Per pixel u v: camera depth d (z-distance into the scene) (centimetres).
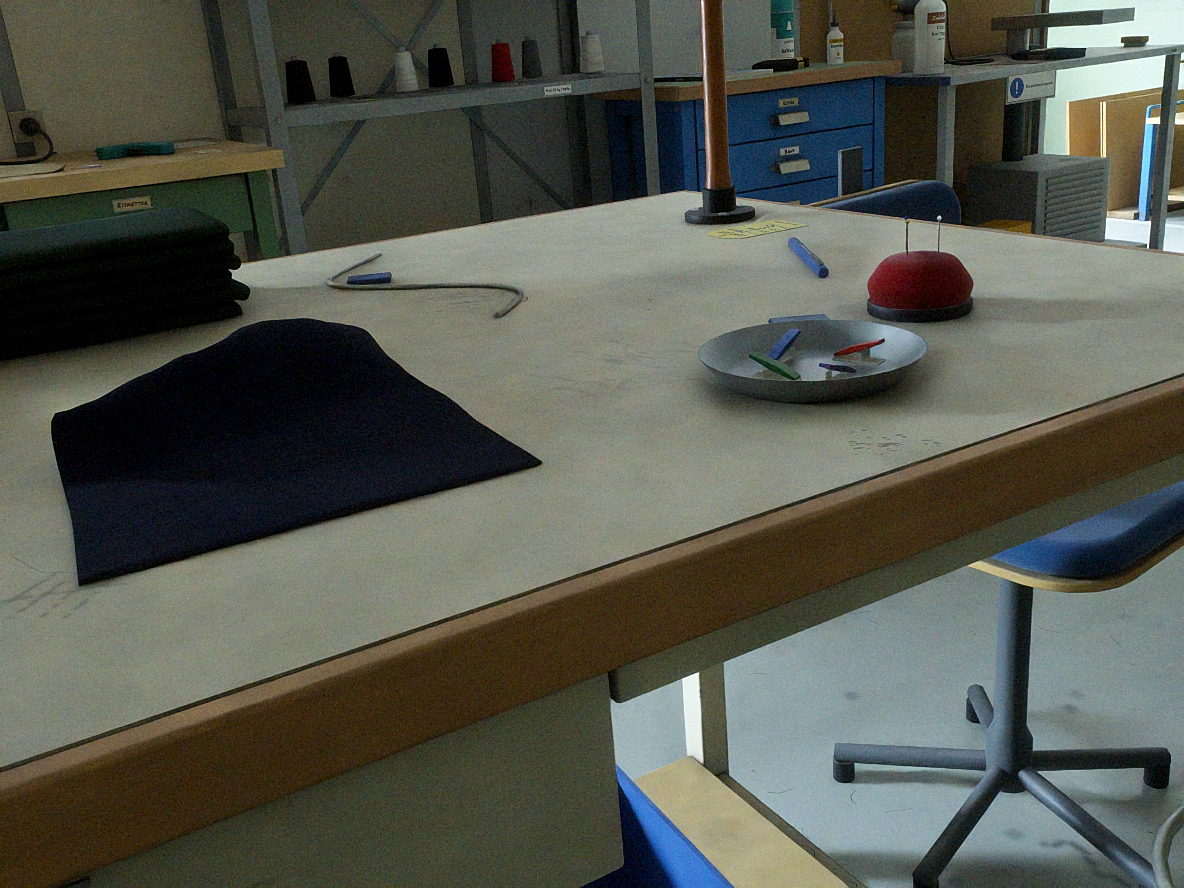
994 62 368.1
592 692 46.7
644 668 48.8
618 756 180.4
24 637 41.1
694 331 73.5
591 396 62.3
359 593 42.2
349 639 39.0
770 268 89.6
